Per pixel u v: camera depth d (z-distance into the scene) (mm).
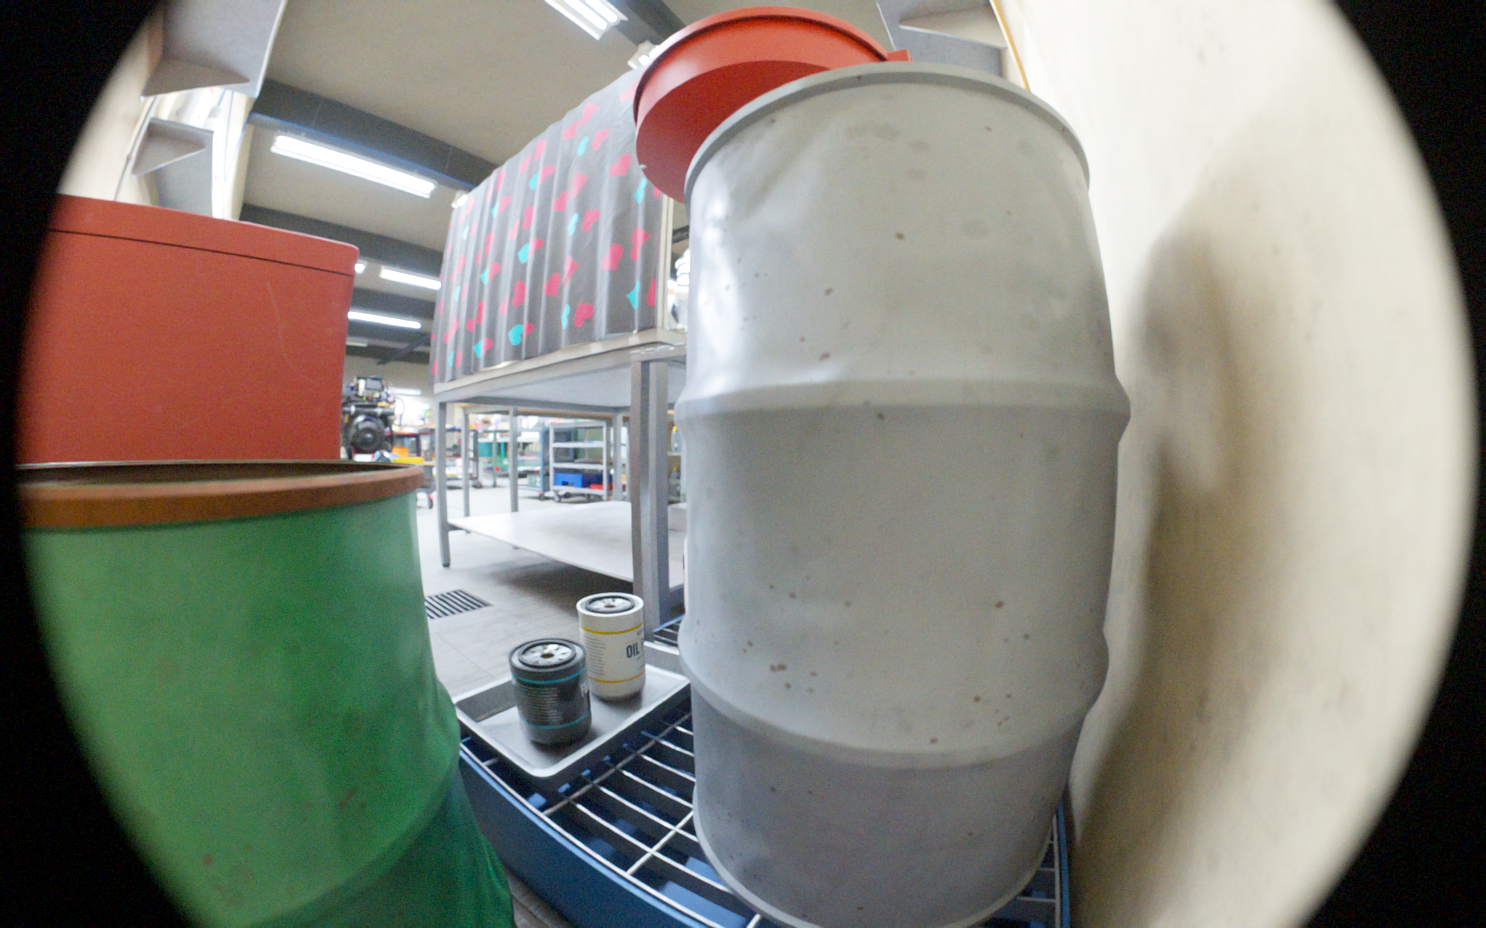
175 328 262
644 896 253
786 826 232
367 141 2478
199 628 85
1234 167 122
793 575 233
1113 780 257
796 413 223
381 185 3424
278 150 1894
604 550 1540
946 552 202
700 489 300
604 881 274
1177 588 227
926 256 203
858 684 213
